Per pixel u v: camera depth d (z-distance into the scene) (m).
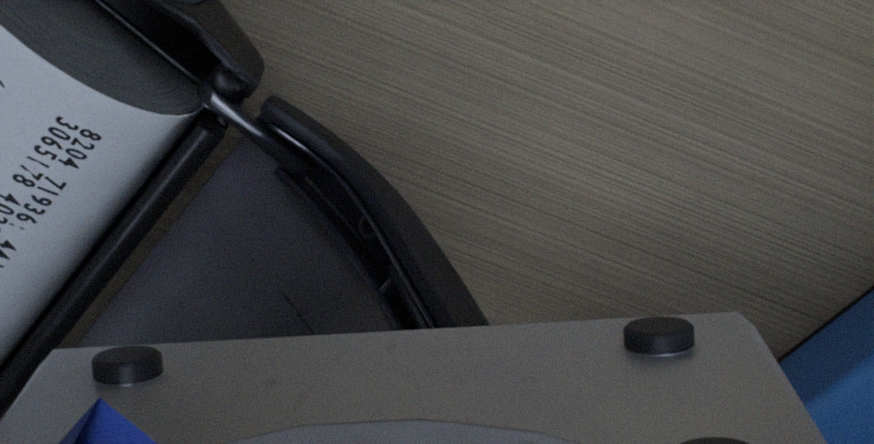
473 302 0.217
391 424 0.106
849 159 0.275
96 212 0.235
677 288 0.283
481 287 0.284
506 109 0.273
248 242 0.240
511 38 0.268
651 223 0.279
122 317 0.246
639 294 0.284
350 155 0.228
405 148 0.275
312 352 0.168
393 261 0.217
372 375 0.161
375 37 0.269
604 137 0.274
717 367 0.157
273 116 0.227
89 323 0.287
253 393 0.158
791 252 0.281
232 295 0.242
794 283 0.282
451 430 0.105
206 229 0.241
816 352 0.275
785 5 0.266
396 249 0.218
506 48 0.269
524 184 0.277
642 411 0.147
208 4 0.237
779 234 0.279
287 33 0.269
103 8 0.237
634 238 0.280
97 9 0.241
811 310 0.284
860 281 0.282
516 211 0.279
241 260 0.241
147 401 0.157
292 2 0.267
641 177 0.276
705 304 0.284
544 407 0.150
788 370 0.277
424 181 0.277
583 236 0.280
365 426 0.106
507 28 0.268
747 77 0.270
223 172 0.238
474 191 0.278
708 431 0.142
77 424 0.106
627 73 0.270
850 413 0.266
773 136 0.274
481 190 0.278
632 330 0.163
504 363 0.162
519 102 0.272
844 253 0.280
